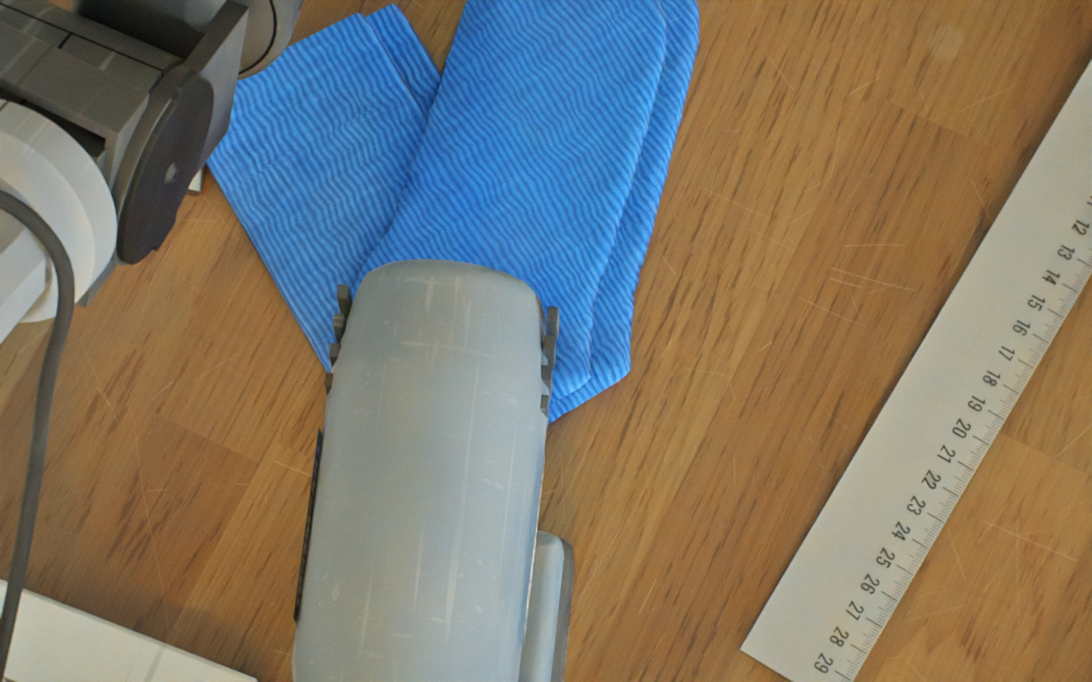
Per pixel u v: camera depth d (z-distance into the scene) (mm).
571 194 1039
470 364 790
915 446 1018
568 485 1019
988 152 1049
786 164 1049
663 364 1030
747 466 1021
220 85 801
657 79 1051
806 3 1064
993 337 1027
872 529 1012
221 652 1005
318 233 1036
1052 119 1052
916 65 1058
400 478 781
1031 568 1011
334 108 1048
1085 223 1037
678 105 1051
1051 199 1039
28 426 1025
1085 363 1030
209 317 1035
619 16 1056
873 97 1055
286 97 1049
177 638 1006
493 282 802
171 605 1009
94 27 774
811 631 1004
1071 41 1060
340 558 781
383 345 794
